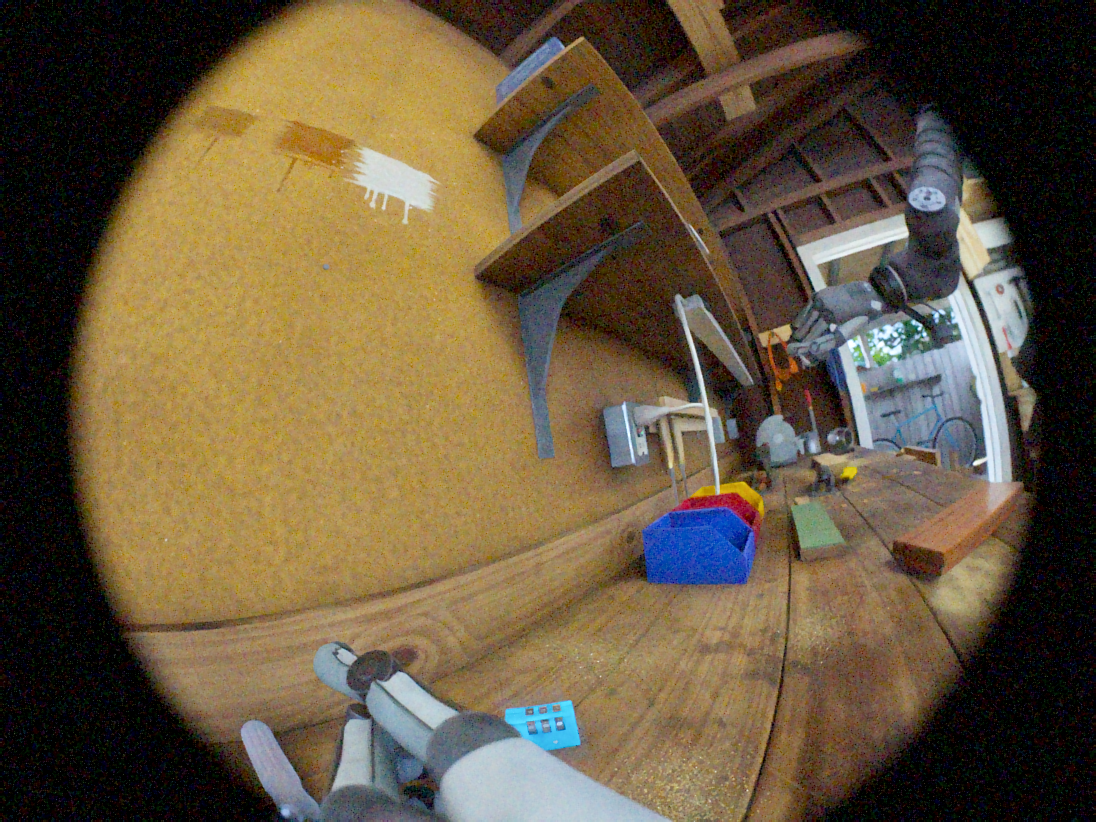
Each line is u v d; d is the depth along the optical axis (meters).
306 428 0.190
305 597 0.155
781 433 1.050
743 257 1.674
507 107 0.377
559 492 0.392
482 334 0.353
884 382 2.433
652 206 0.272
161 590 0.074
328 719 0.116
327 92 0.206
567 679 0.189
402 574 0.219
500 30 0.617
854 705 0.072
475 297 0.357
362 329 0.241
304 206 0.200
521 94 0.354
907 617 0.106
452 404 0.302
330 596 0.170
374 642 0.168
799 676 0.119
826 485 0.545
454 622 0.222
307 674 0.122
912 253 0.182
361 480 0.216
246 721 0.072
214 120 0.101
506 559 0.284
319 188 0.212
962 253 0.588
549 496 0.377
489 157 0.448
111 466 0.063
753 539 0.347
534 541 0.340
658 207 0.274
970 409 1.568
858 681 0.086
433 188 0.334
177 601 0.081
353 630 0.161
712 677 0.154
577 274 0.363
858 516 0.329
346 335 0.228
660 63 0.863
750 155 1.484
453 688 0.181
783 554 0.319
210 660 0.076
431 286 0.309
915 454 0.539
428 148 0.338
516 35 0.654
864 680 0.084
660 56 0.826
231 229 0.145
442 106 0.377
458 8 0.481
